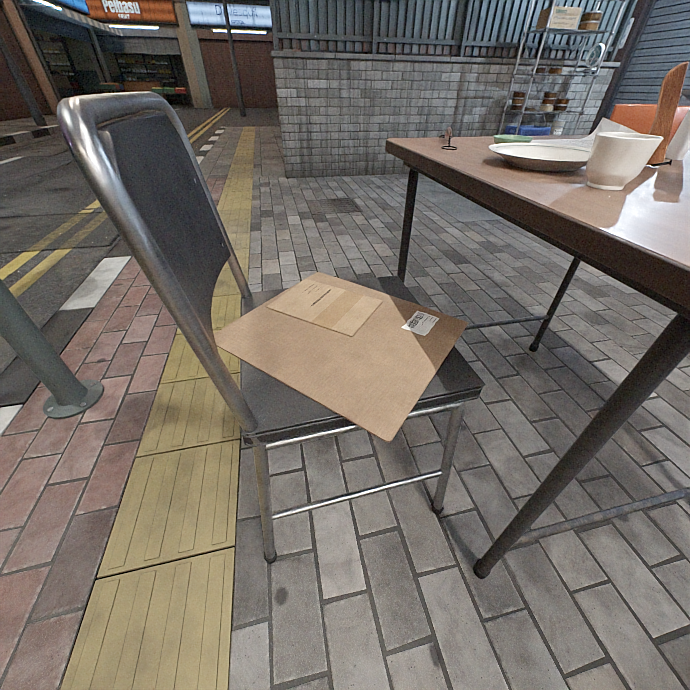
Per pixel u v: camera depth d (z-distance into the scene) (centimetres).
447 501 83.1
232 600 67.1
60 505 81.4
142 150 39.2
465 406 107.9
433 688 57.3
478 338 137.6
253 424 43.8
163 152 45.1
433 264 194.5
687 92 241.2
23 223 241.3
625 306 159.2
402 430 100.5
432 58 328.6
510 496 84.7
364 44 319.8
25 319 87.9
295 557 73.0
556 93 359.2
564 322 148.0
